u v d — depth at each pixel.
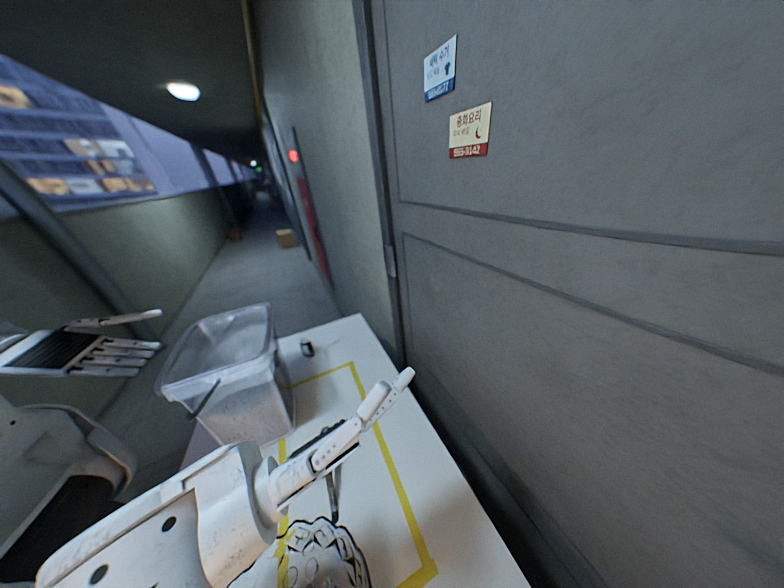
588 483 0.397
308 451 0.240
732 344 0.229
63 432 0.466
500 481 0.625
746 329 0.222
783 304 0.206
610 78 0.245
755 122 0.196
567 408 0.383
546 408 0.419
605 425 0.341
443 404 0.810
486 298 0.469
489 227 0.413
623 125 0.244
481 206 0.416
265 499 0.230
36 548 0.427
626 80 0.238
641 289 0.263
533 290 0.371
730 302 0.223
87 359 0.533
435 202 0.529
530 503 0.545
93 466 0.507
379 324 1.257
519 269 0.383
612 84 0.245
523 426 0.485
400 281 0.840
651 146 0.233
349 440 0.191
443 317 0.641
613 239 0.270
